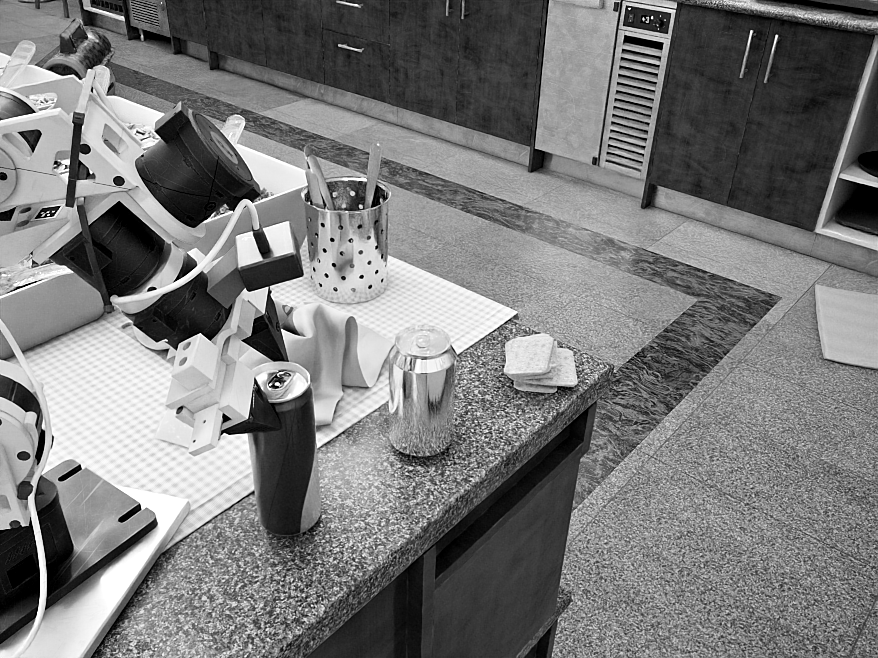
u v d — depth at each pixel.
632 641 1.685
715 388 2.440
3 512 0.594
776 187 3.116
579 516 1.980
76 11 6.471
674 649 1.672
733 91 3.075
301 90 4.774
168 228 0.513
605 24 3.309
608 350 2.596
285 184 1.155
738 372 2.513
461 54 3.836
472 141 4.084
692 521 1.977
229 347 0.583
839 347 2.614
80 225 0.502
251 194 0.542
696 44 3.095
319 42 4.427
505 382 0.927
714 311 2.820
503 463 0.822
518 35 3.591
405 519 0.744
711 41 3.054
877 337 2.671
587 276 3.007
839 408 2.374
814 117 2.924
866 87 2.807
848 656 1.669
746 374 2.506
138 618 0.646
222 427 0.578
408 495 0.770
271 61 4.753
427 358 0.749
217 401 0.564
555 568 1.081
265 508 0.704
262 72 4.941
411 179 3.743
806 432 2.276
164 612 0.652
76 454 0.804
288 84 4.828
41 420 0.610
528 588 1.027
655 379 2.470
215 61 5.165
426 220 3.376
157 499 0.737
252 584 0.677
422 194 3.602
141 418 0.853
